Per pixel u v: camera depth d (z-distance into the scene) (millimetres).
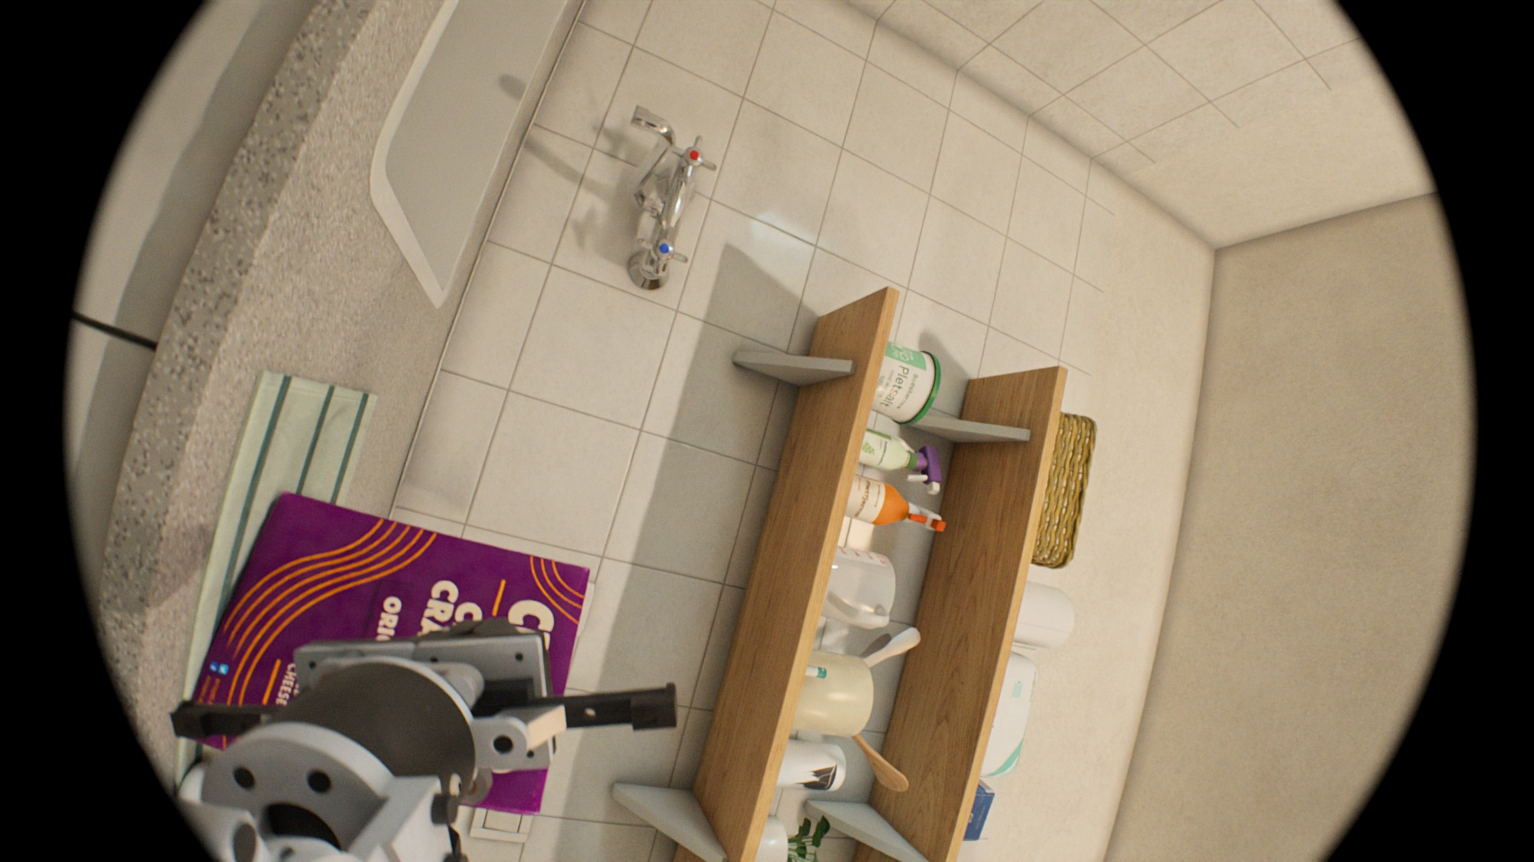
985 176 1224
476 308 862
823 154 1084
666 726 191
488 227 859
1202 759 1184
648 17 972
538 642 201
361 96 312
